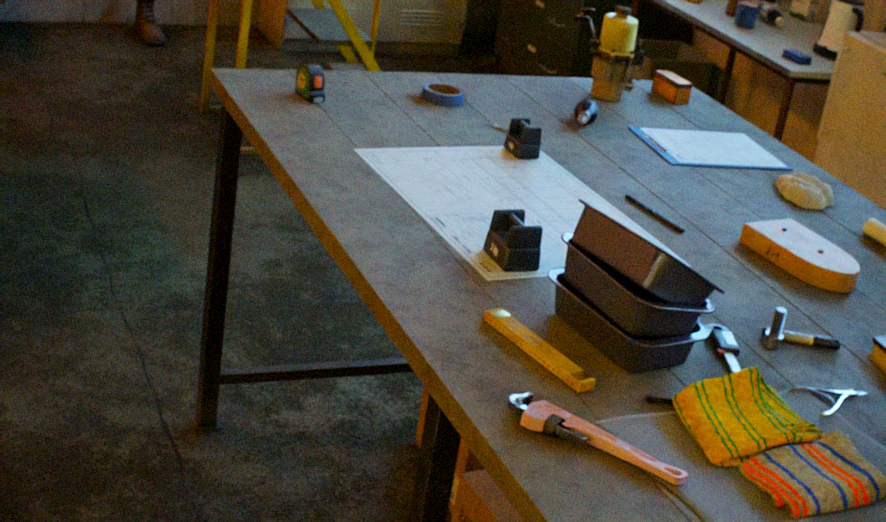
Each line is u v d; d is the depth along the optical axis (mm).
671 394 1957
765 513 1698
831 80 4373
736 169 2960
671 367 2036
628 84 3315
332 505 3155
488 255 2303
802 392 2022
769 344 2145
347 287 4232
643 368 1999
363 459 3357
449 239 2346
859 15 4636
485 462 1768
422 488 2038
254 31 6727
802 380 2064
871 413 1997
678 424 1875
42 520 2906
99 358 3589
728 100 6041
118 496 3041
